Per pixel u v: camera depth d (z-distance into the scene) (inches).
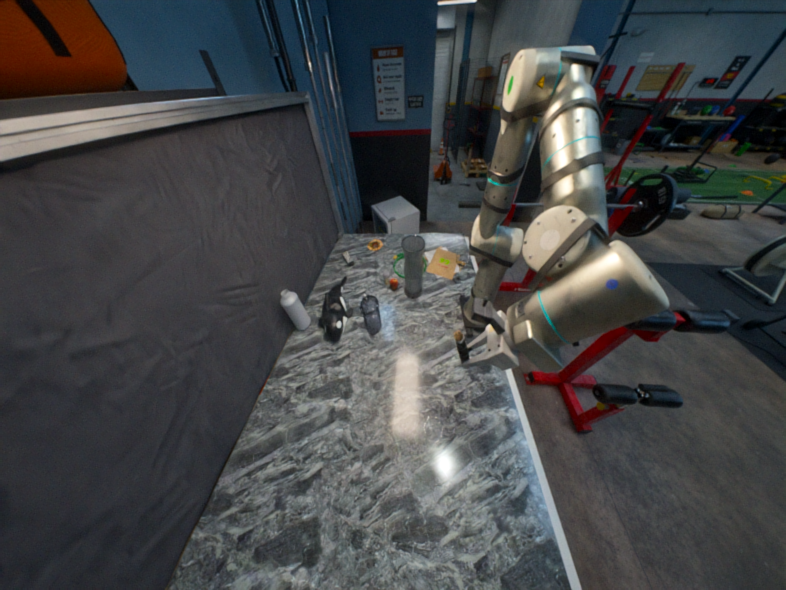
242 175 27.70
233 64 42.66
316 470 24.86
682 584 38.25
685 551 40.97
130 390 16.59
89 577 14.21
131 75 27.19
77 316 13.68
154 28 29.34
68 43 15.21
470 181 199.48
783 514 43.50
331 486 23.81
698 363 67.83
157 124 16.99
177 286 20.03
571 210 11.12
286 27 58.76
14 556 11.24
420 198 134.69
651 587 38.25
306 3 41.64
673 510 45.05
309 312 42.59
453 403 29.56
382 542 20.73
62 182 12.90
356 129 111.68
